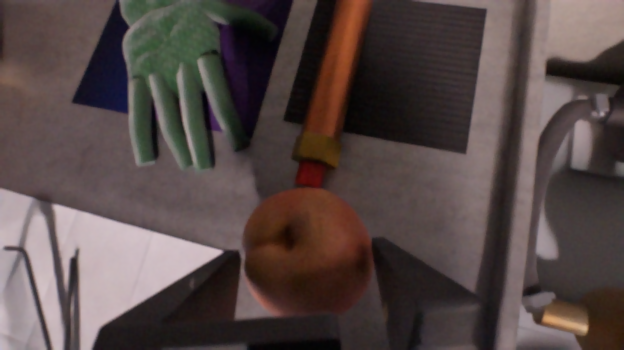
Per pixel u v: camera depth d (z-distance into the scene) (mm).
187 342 95
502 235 232
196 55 295
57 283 277
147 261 271
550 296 426
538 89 241
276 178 275
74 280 276
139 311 115
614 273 483
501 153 255
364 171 266
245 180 278
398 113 274
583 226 505
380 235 253
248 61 306
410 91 277
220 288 162
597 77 576
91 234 284
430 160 261
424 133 267
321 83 260
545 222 514
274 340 93
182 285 140
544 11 256
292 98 290
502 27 281
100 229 284
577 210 512
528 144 233
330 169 262
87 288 273
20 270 285
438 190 255
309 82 292
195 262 266
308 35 304
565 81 564
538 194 453
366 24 279
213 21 311
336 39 267
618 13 446
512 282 213
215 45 304
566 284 489
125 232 280
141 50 303
